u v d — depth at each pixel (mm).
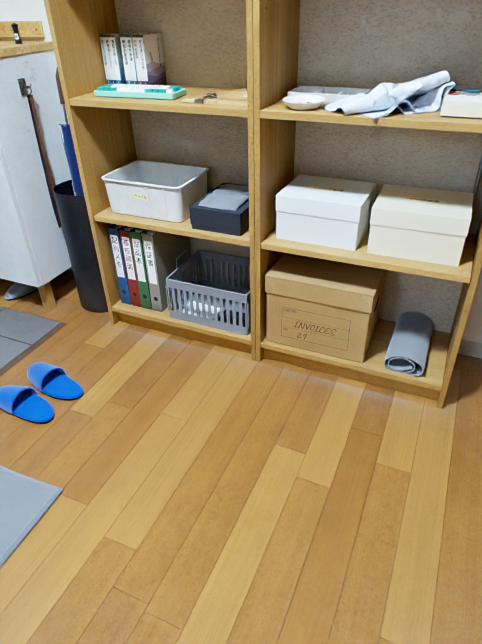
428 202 1300
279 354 1654
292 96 1261
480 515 1168
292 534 1140
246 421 1442
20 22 1683
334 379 1585
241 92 1416
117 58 1492
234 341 1708
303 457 1326
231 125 1574
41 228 1816
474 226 1433
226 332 1680
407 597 1016
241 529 1154
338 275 1479
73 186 1816
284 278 1473
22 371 1662
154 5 1475
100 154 1605
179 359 1693
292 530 1148
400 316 1654
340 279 1459
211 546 1121
